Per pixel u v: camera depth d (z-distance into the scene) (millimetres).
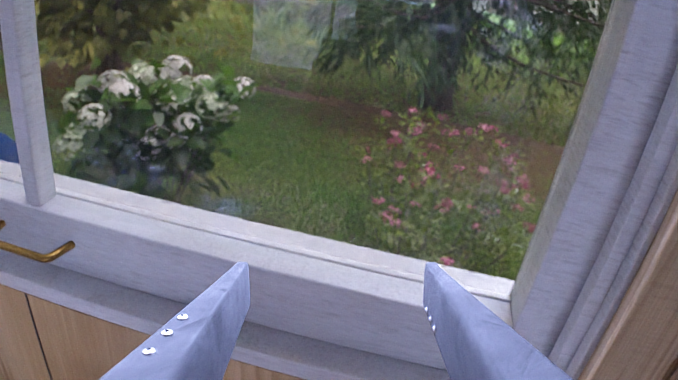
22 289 430
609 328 314
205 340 105
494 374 88
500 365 89
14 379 515
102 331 430
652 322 295
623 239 302
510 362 90
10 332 470
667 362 307
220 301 122
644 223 291
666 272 277
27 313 446
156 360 89
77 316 429
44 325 448
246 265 156
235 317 136
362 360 408
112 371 84
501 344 97
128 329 420
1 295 444
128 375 82
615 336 306
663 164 274
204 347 103
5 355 495
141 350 92
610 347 310
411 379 396
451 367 119
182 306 432
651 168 277
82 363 463
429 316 148
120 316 414
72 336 445
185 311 114
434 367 411
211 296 125
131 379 81
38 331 456
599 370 321
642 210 290
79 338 444
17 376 510
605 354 314
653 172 278
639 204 289
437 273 147
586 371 333
